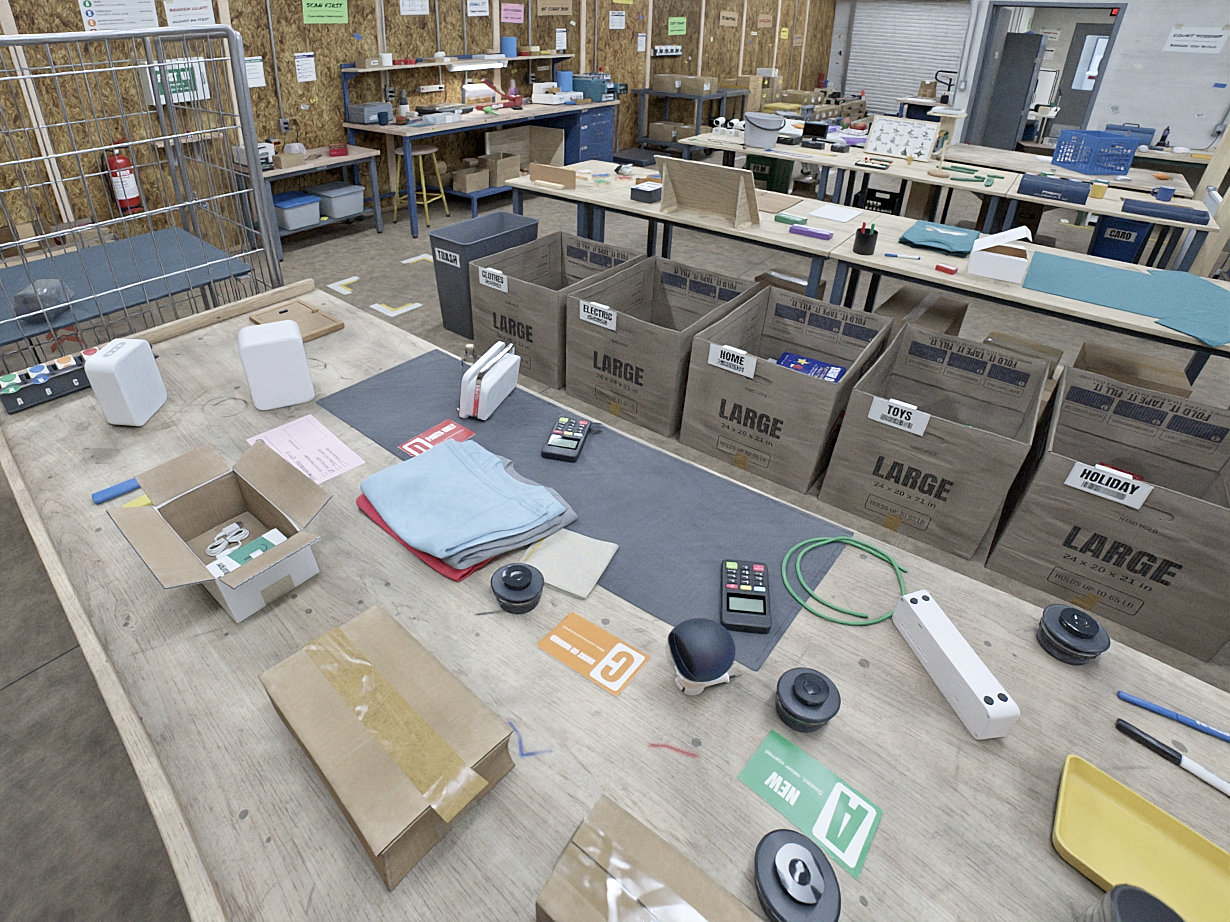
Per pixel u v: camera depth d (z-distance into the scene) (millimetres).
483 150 6026
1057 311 1964
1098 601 1579
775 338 2715
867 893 520
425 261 4280
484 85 5441
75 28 3287
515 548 921
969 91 5908
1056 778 602
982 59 5759
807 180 5495
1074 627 707
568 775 615
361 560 912
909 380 2373
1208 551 1376
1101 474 1474
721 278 2783
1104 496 1485
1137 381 2137
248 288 3845
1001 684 696
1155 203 3090
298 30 4312
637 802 588
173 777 603
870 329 2411
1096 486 1490
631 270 2846
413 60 4789
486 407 1235
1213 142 4714
